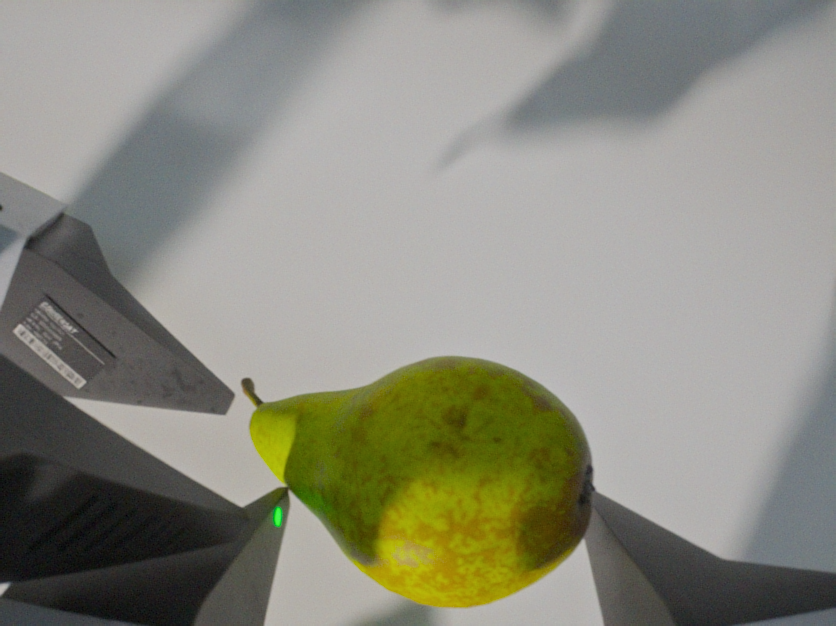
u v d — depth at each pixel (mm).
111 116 258
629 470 224
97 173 250
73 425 73
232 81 263
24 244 102
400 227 247
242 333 234
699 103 268
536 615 210
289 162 253
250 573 100
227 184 250
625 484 223
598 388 232
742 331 240
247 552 99
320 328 235
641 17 281
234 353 232
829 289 246
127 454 79
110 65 266
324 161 254
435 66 268
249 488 219
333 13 275
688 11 284
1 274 102
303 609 208
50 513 67
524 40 273
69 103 260
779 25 286
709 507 221
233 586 90
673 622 72
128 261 240
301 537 215
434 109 262
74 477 67
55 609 72
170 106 260
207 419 225
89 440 74
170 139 255
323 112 260
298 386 229
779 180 259
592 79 269
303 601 209
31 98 261
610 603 100
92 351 115
